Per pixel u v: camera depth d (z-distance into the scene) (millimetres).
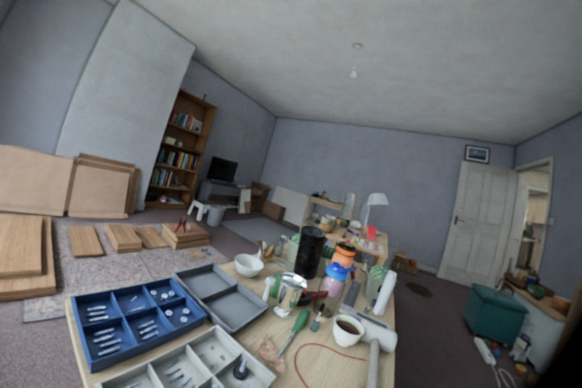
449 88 1796
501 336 925
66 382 418
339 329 389
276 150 5031
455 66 1473
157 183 2720
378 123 3530
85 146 1816
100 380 186
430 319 1330
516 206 2016
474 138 2604
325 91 2986
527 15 751
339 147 4110
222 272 593
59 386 394
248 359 293
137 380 208
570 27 629
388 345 358
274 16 1738
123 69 2001
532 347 716
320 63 2292
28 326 531
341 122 4166
